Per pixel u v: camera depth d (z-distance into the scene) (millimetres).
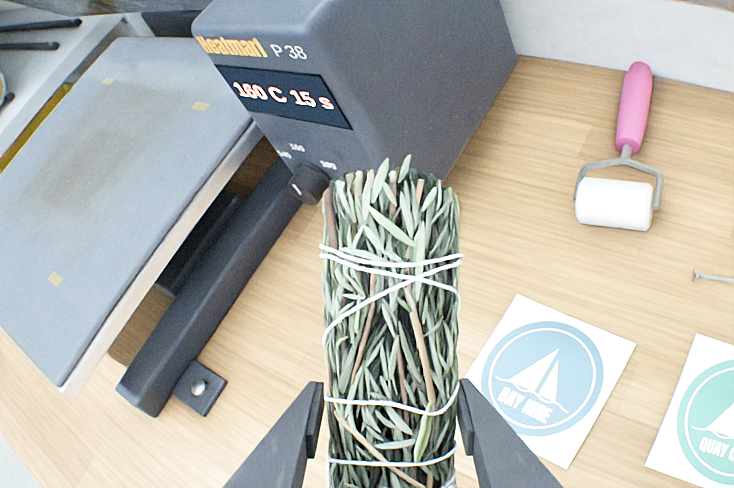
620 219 470
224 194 636
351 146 459
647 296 451
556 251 505
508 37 555
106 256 509
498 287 508
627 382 421
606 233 495
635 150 515
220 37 422
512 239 528
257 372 552
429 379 160
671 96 545
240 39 410
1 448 1779
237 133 533
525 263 510
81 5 617
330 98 414
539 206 536
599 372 433
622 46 565
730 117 505
